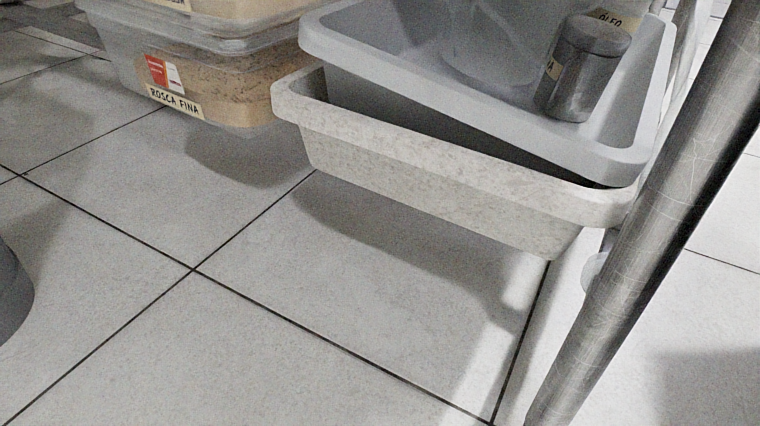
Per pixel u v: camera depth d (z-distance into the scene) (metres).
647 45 0.633
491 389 0.531
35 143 0.906
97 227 0.718
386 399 0.515
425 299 0.634
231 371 0.533
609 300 0.317
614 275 0.308
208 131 0.972
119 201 0.772
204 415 0.490
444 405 0.513
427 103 0.369
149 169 0.851
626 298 0.308
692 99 0.236
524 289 0.657
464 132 0.390
